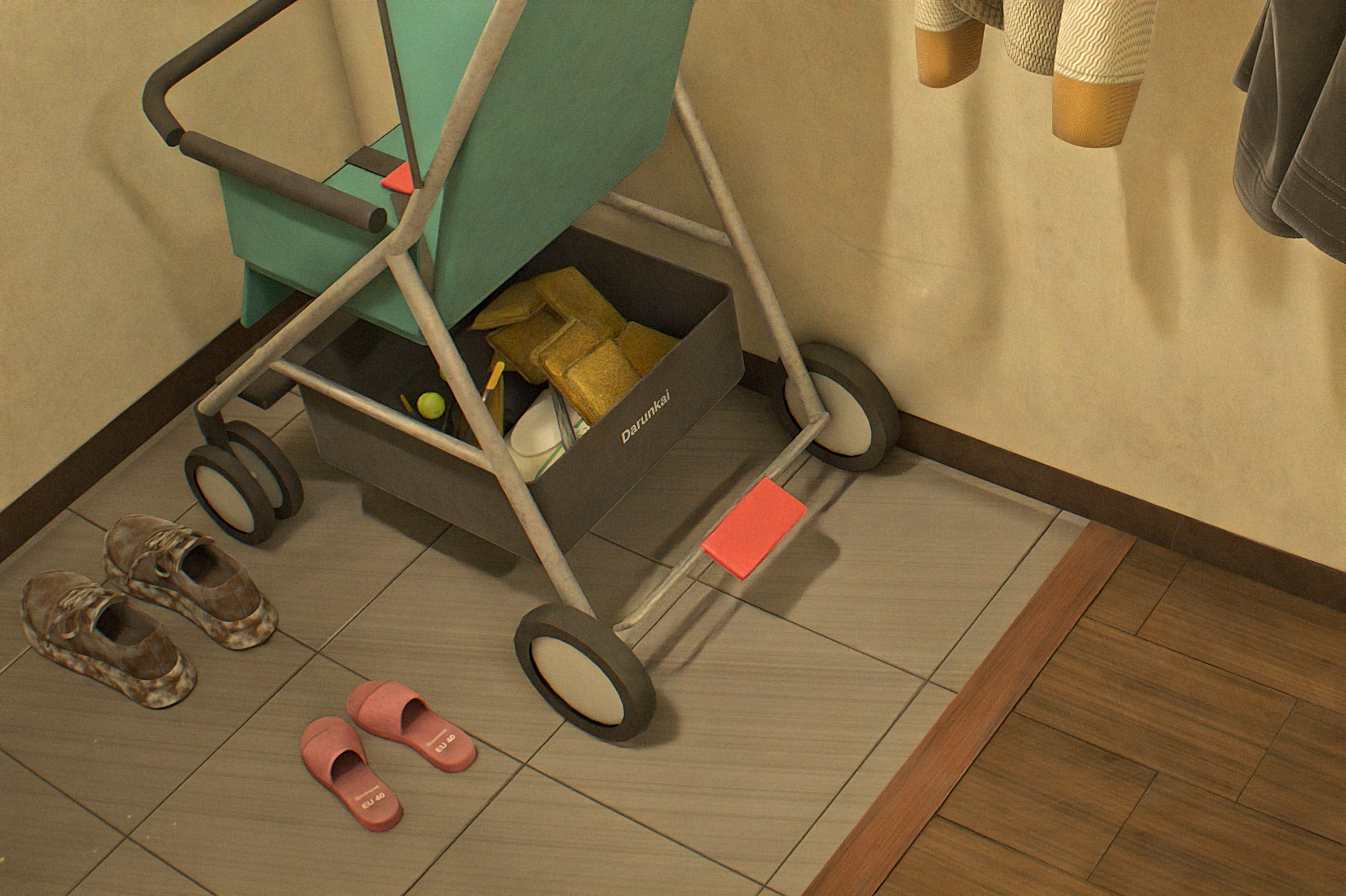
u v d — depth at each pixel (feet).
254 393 7.520
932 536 7.932
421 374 7.914
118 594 7.204
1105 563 7.801
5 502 7.706
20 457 7.731
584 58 6.467
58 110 7.526
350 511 8.019
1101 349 7.495
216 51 7.068
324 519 7.981
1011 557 7.841
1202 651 7.457
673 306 7.966
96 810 6.791
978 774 7.018
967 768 7.031
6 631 7.449
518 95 6.192
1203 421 7.436
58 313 7.754
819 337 8.221
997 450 8.040
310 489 8.115
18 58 7.296
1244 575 7.739
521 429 7.416
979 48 5.952
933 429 8.160
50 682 7.254
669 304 7.972
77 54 7.545
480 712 7.215
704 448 8.323
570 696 7.090
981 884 6.651
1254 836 6.795
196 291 8.403
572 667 6.962
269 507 7.680
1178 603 7.645
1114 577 7.753
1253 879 6.655
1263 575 7.690
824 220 7.852
